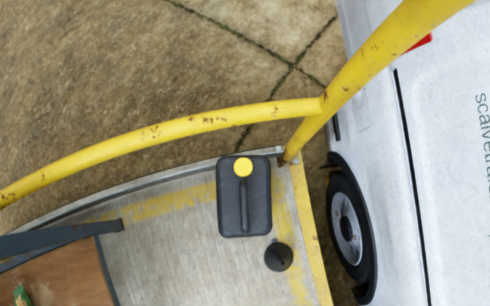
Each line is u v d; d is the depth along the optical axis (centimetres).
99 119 96.7
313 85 157.1
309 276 114.6
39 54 54.7
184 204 86.6
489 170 60.8
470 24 48.8
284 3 134.0
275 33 137.5
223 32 121.9
